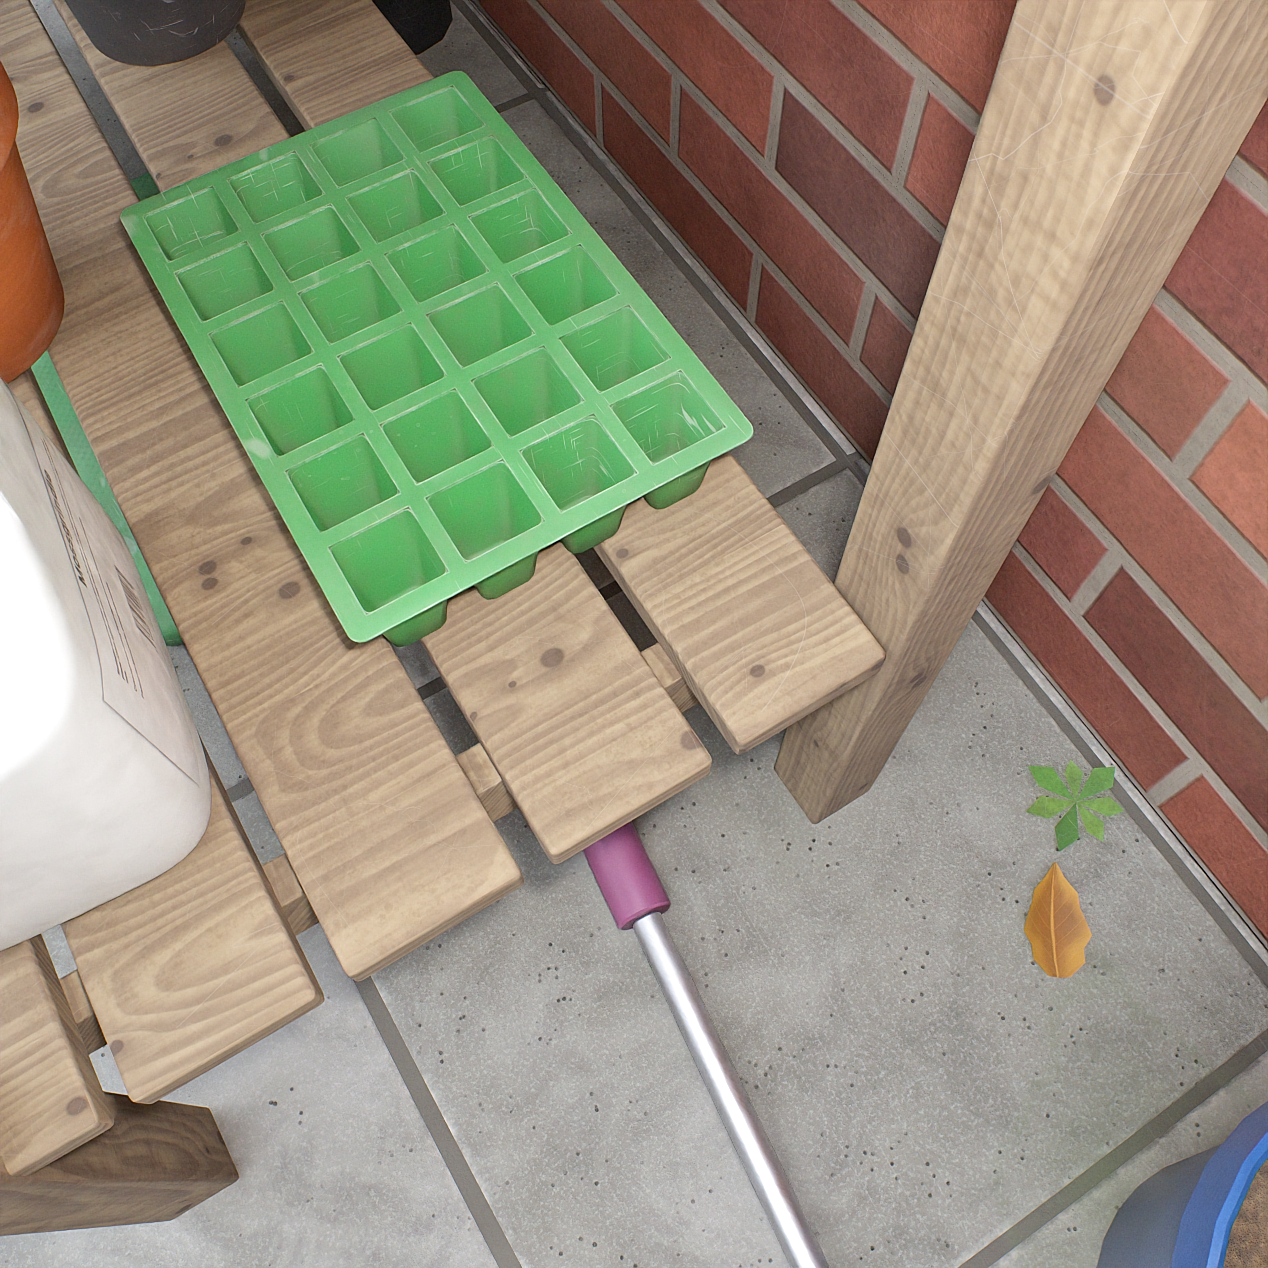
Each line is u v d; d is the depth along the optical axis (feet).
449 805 1.458
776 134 2.332
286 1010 1.351
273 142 1.977
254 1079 2.107
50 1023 1.340
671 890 2.261
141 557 2.480
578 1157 2.050
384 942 1.384
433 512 1.455
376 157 1.823
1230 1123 2.062
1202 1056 2.119
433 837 1.440
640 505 1.651
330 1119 2.078
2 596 1.059
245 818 2.324
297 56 2.077
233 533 1.633
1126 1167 2.035
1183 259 1.571
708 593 1.589
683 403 1.590
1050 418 1.119
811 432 2.736
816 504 2.645
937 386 1.144
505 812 1.650
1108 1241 1.931
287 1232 1.995
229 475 1.675
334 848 1.434
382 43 2.090
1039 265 0.924
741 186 2.567
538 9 3.043
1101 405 1.874
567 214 1.677
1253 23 0.720
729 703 1.518
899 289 2.224
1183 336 1.641
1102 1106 2.082
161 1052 1.327
